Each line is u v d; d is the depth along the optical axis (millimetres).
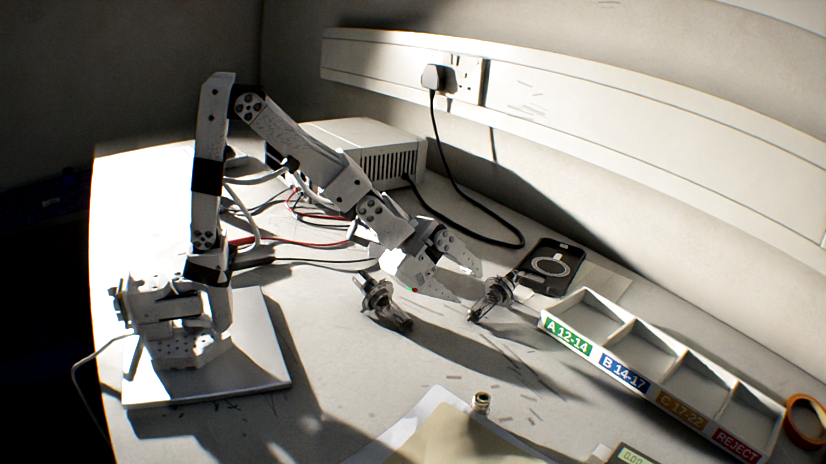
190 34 1490
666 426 353
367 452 328
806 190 358
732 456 302
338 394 386
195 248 359
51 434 1016
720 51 448
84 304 1504
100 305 442
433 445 337
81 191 1154
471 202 825
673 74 519
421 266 431
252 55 1699
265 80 1703
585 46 623
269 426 340
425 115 969
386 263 433
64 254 1460
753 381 397
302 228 679
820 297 384
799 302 414
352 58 1063
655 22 515
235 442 317
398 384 406
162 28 1402
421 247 428
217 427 327
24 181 1231
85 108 1323
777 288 444
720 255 517
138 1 1283
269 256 574
